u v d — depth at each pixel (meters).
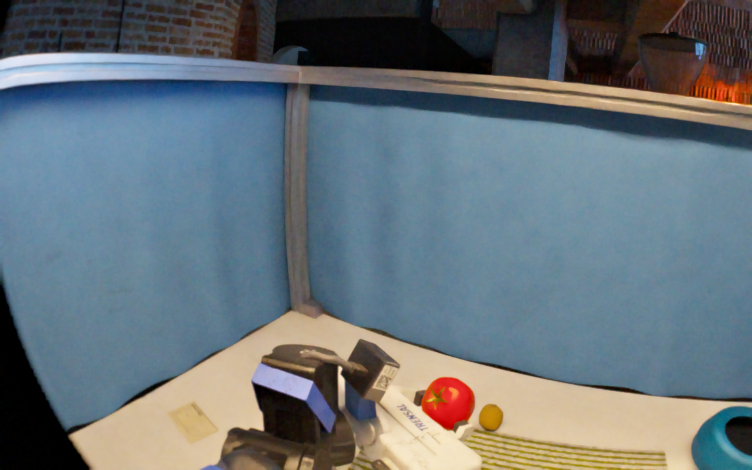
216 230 0.695
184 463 0.365
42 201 0.301
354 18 4.890
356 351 0.328
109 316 0.430
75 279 0.362
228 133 0.717
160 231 0.558
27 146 0.266
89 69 0.362
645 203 0.737
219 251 0.703
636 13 2.151
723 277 0.707
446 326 0.863
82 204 0.394
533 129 0.769
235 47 3.246
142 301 0.510
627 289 0.763
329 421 0.270
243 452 0.173
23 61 0.216
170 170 0.582
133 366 0.463
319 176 0.914
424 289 0.873
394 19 4.771
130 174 0.491
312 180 0.924
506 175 0.797
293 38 5.143
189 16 2.400
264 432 0.235
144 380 0.482
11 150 0.225
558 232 0.776
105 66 0.392
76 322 0.343
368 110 0.862
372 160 0.874
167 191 0.577
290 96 0.855
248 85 0.747
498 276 0.826
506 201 0.803
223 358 0.671
